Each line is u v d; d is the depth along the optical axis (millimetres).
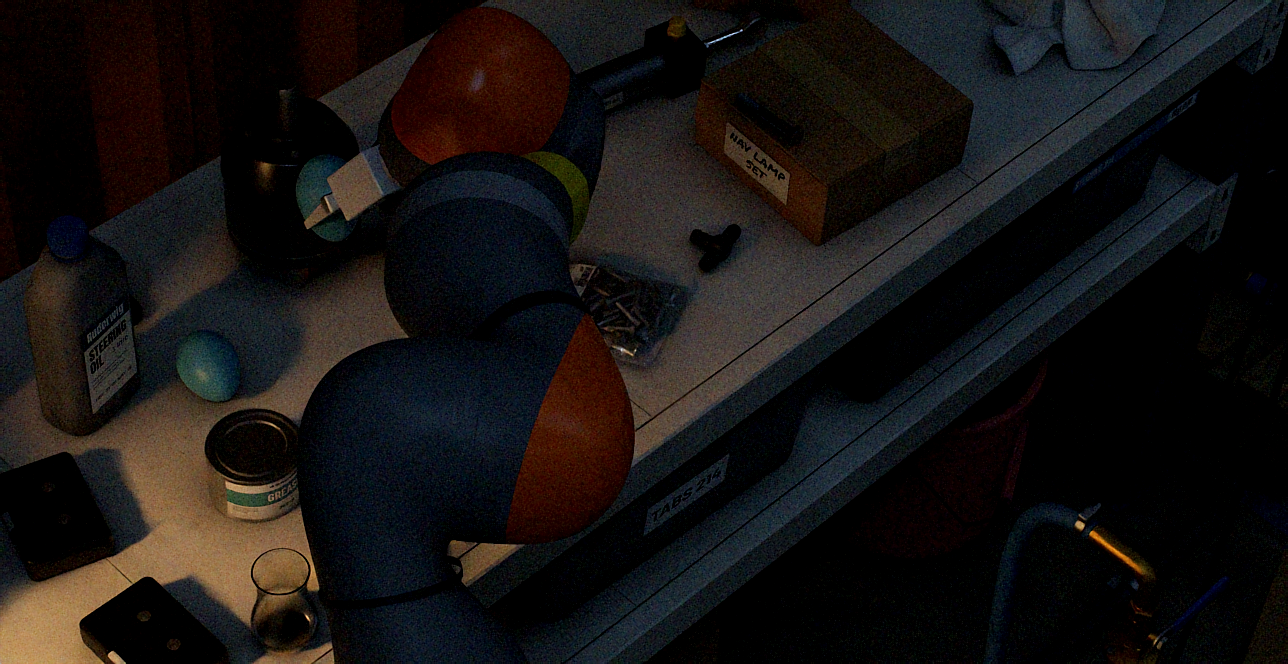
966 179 2855
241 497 2454
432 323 1891
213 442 2470
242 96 2991
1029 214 2986
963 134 2830
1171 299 3489
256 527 2478
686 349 2662
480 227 1886
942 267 2832
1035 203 2920
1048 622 3631
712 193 2817
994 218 2860
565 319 1837
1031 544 3722
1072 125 2923
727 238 2744
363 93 2893
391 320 2666
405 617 1756
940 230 2799
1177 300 3481
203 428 2555
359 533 1750
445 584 1770
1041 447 3845
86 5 2723
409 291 1895
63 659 2364
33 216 2828
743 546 2886
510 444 1743
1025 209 2909
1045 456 3834
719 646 3571
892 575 3670
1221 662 3602
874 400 3035
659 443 2578
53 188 2851
